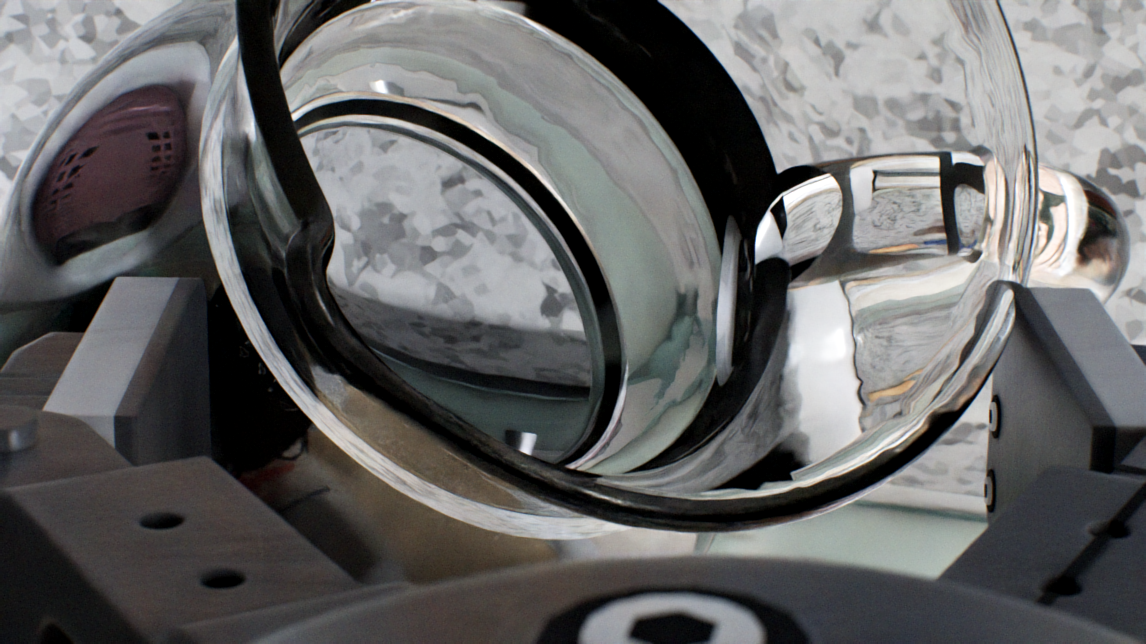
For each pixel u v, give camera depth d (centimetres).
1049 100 41.8
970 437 39.6
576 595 8.1
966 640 8.0
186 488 14.6
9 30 40.7
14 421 16.6
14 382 19.4
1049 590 13.3
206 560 13.6
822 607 8.1
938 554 48.3
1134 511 14.4
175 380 19.4
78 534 13.9
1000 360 21.1
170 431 19.1
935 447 40.1
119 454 16.5
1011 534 14.1
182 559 13.6
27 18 40.9
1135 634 12.9
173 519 14.2
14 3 40.9
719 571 8.3
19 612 14.6
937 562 48.7
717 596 8.0
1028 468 19.9
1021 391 20.2
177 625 12.8
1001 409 21.0
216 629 12.1
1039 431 19.5
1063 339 19.5
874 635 7.9
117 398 17.8
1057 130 41.6
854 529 47.6
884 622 8.0
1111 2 42.7
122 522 14.1
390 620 8.2
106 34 40.9
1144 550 13.9
